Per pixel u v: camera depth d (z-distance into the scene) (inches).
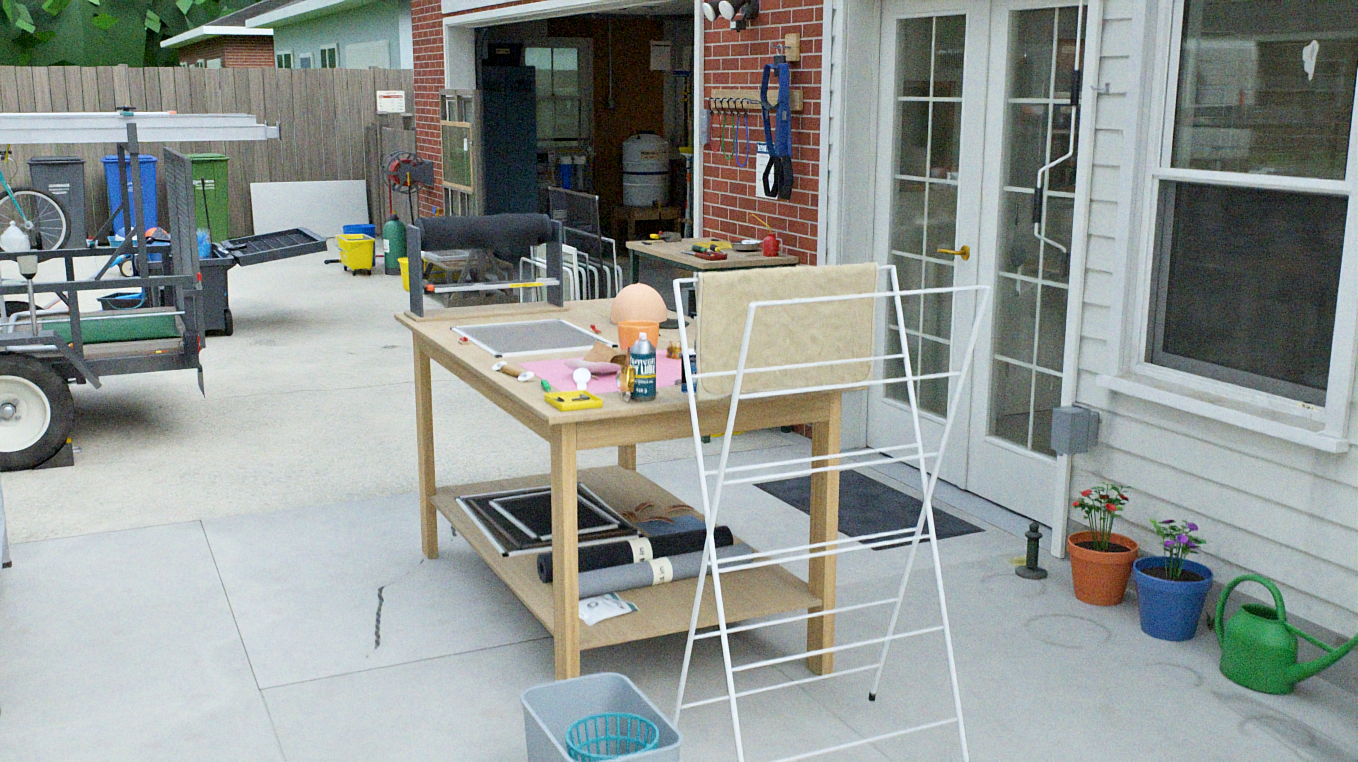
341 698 141.51
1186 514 162.94
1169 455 164.30
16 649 153.68
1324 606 145.80
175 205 258.37
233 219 552.42
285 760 128.71
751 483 218.02
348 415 262.51
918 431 128.70
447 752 130.09
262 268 472.00
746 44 253.39
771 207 250.38
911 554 131.46
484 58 448.77
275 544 188.86
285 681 145.52
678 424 131.99
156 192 537.75
